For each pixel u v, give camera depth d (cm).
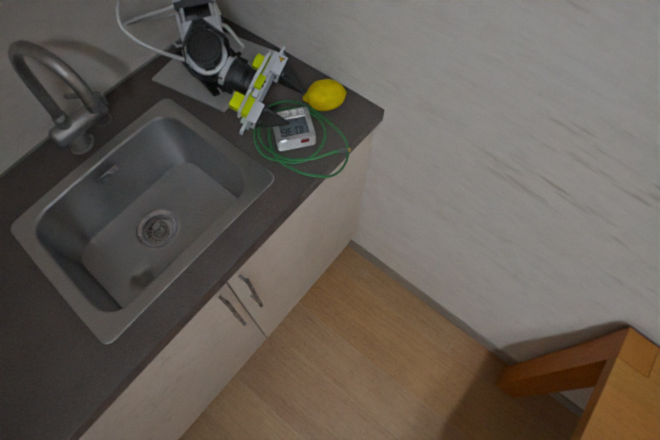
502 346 149.2
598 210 74.6
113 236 100.9
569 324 108.6
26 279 75.8
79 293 74.7
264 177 87.3
